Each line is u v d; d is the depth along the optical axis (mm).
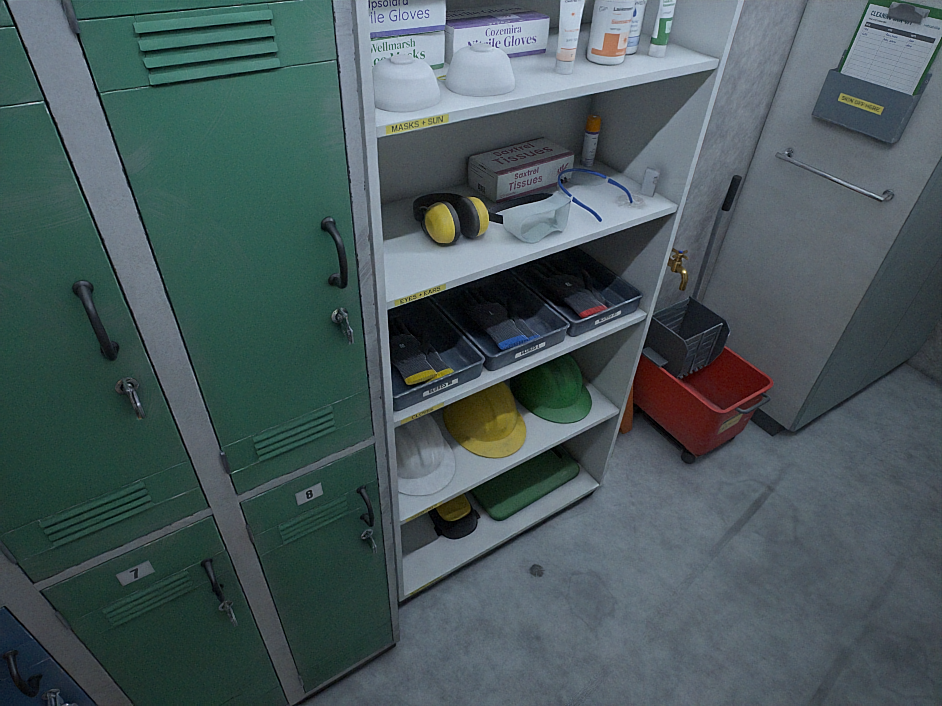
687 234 2193
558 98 1068
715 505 2212
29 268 666
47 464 813
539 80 1095
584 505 2191
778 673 1779
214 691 1352
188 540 1039
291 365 945
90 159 639
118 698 1180
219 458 972
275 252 819
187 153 688
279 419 995
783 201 2096
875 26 1694
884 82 1717
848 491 2280
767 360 2367
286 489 1102
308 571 1287
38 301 691
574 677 1751
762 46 1831
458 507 1969
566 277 1690
